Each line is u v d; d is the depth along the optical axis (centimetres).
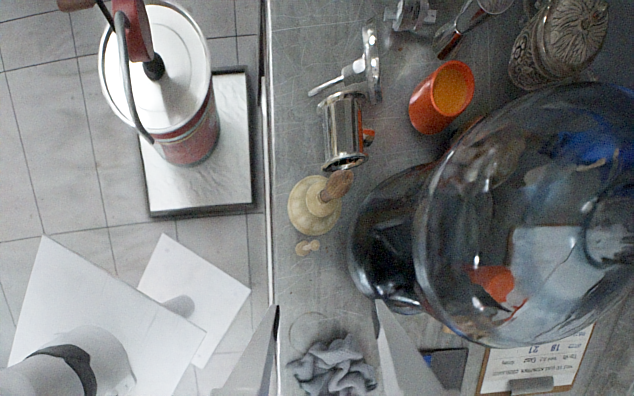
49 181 106.1
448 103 30.8
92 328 51.2
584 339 47.5
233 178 103.9
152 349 54.0
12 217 111.5
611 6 26.6
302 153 37.4
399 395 13.9
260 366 17.4
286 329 48.4
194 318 129.7
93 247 117.5
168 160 96.6
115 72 64.5
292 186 39.2
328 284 45.2
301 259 43.6
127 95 49.4
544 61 26.9
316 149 37.1
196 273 121.3
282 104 34.9
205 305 127.2
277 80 33.7
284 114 35.4
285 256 43.4
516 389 50.9
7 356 139.1
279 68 33.1
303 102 34.7
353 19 30.6
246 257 119.5
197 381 144.6
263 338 19.4
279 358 50.7
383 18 30.5
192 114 68.2
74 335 48.5
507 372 50.6
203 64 64.0
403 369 15.3
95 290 49.3
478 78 32.7
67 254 46.6
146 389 57.7
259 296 126.5
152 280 122.5
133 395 58.3
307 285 45.3
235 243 117.1
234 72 88.7
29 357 40.2
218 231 115.1
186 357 54.7
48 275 48.1
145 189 103.5
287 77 33.5
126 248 117.8
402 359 15.8
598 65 30.2
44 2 81.3
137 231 114.9
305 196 35.8
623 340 45.5
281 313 47.3
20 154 101.6
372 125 35.7
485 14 24.4
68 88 92.7
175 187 105.1
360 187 39.1
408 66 32.6
